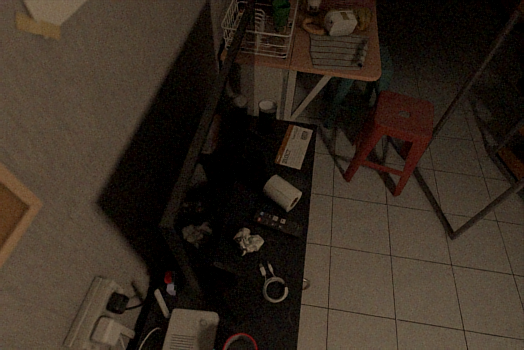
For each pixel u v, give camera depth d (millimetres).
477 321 1414
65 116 472
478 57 2635
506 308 1454
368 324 1379
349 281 1483
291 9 1467
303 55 1263
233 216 1030
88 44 498
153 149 795
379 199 1758
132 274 785
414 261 1560
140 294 854
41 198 449
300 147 1216
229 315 856
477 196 1811
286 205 1000
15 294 429
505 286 1514
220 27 1235
